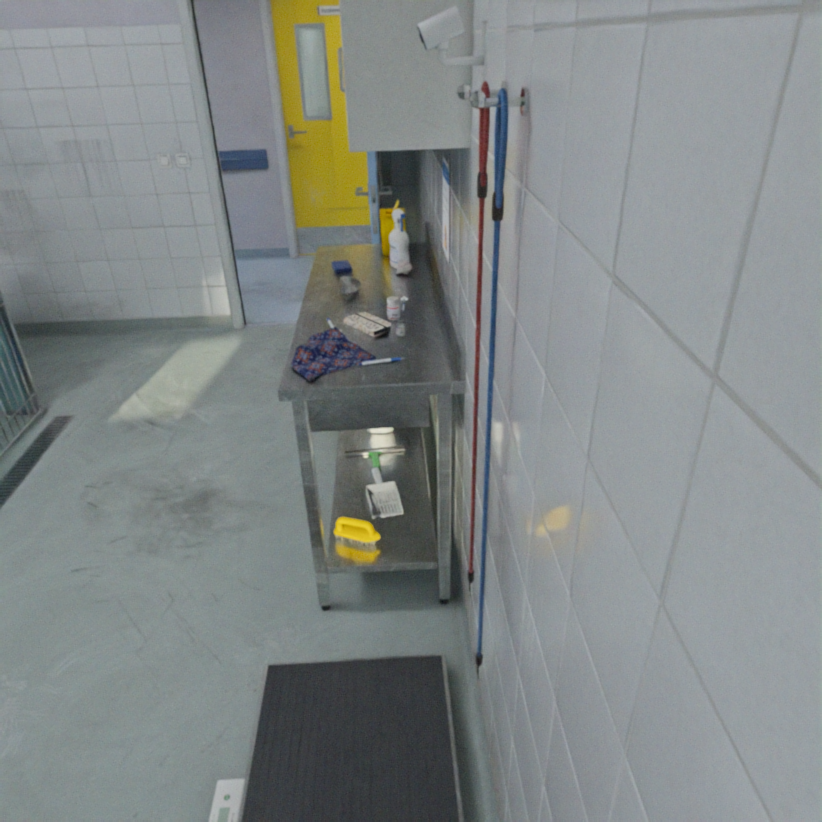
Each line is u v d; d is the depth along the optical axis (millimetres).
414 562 2118
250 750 1712
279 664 1945
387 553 2158
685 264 438
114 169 3870
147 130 3771
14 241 4055
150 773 1732
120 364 3966
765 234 345
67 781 1719
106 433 3262
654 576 516
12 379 3348
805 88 307
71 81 3628
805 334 315
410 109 1416
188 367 3903
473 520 1458
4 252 4086
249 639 2111
